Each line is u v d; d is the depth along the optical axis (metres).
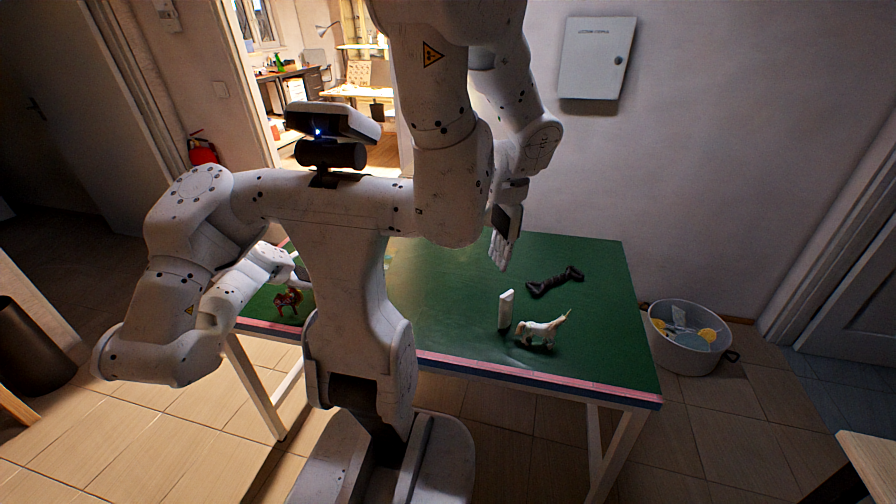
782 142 1.525
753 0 1.311
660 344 1.763
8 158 3.069
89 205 3.129
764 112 1.485
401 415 0.787
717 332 1.795
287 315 1.070
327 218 0.594
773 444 1.478
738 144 1.573
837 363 1.810
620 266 1.254
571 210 1.952
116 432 1.554
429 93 0.390
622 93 1.584
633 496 1.326
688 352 1.674
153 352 0.531
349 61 4.500
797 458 1.431
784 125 1.491
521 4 0.400
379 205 0.567
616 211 1.887
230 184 0.605
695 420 1.568
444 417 1.198
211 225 0.604
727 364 1.812
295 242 0.632
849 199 1.516
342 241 0.609
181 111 2.294
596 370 0.893
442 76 0.380
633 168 1.746
